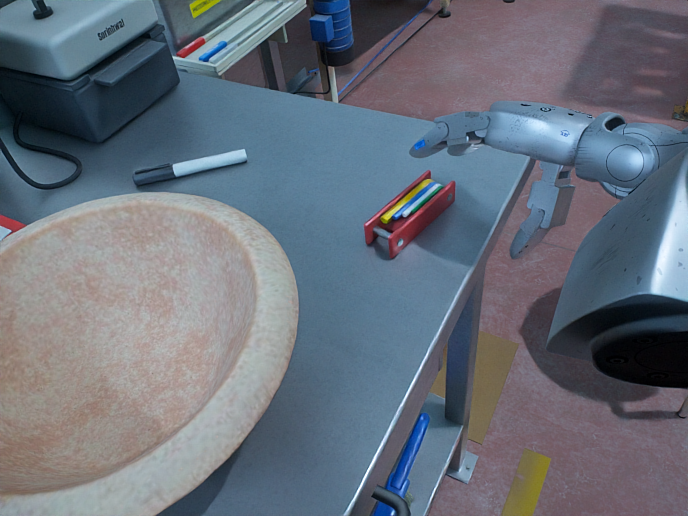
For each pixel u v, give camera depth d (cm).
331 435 41.7
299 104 75.5
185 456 30.6
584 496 115.9
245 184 64.5
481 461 123.9
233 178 65.5
